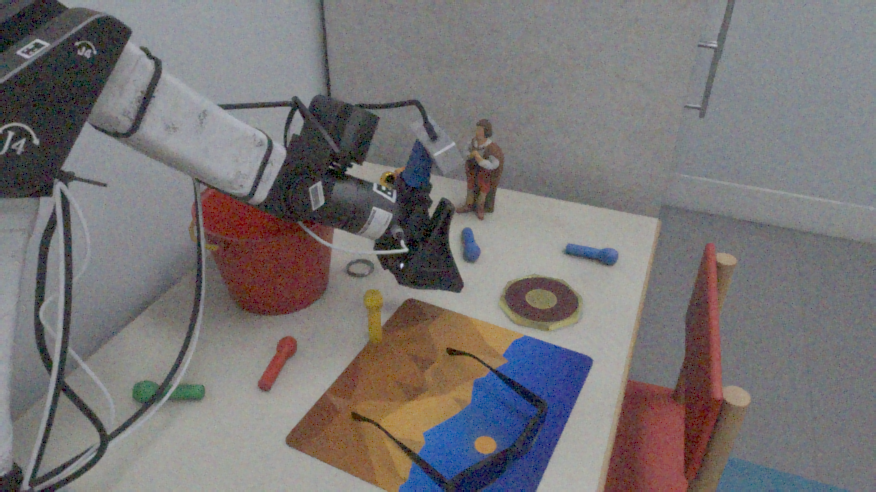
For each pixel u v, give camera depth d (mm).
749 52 1780
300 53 1087
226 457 642
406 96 1127
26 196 399
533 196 1059
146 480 620
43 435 452
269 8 984
